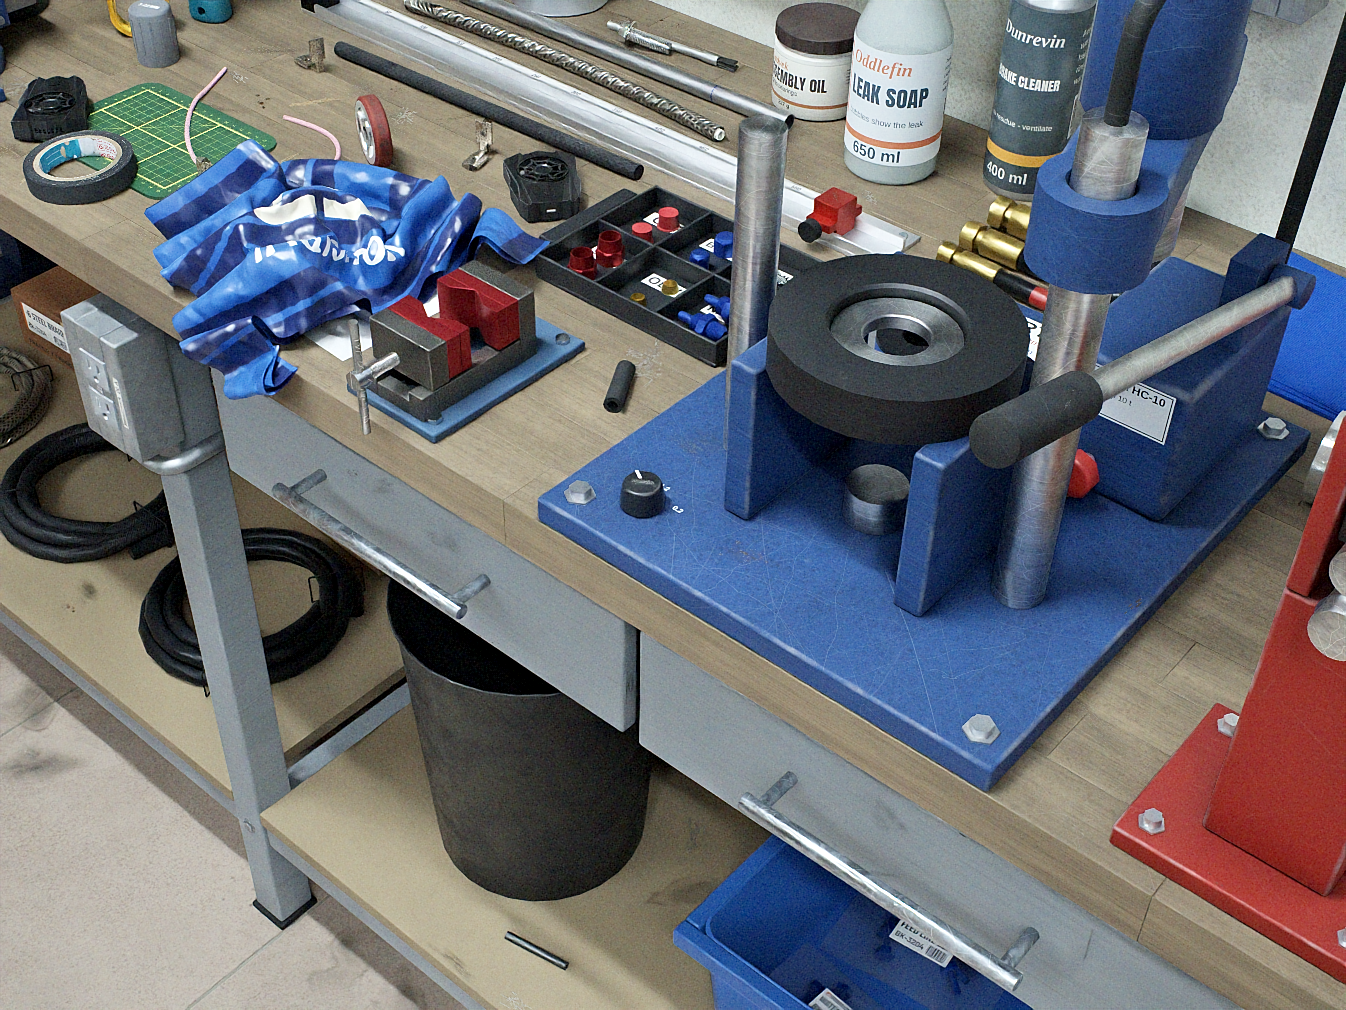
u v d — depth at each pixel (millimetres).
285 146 1451
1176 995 946
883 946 1638
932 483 930
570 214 1362
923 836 1030
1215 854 874
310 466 1325
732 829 1780
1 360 2356
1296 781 827
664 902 1708
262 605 2024
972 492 969
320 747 1880
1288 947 844
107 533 2073
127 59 1571
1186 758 923
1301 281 995
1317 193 1331
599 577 1068
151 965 1873
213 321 1225
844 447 1116
